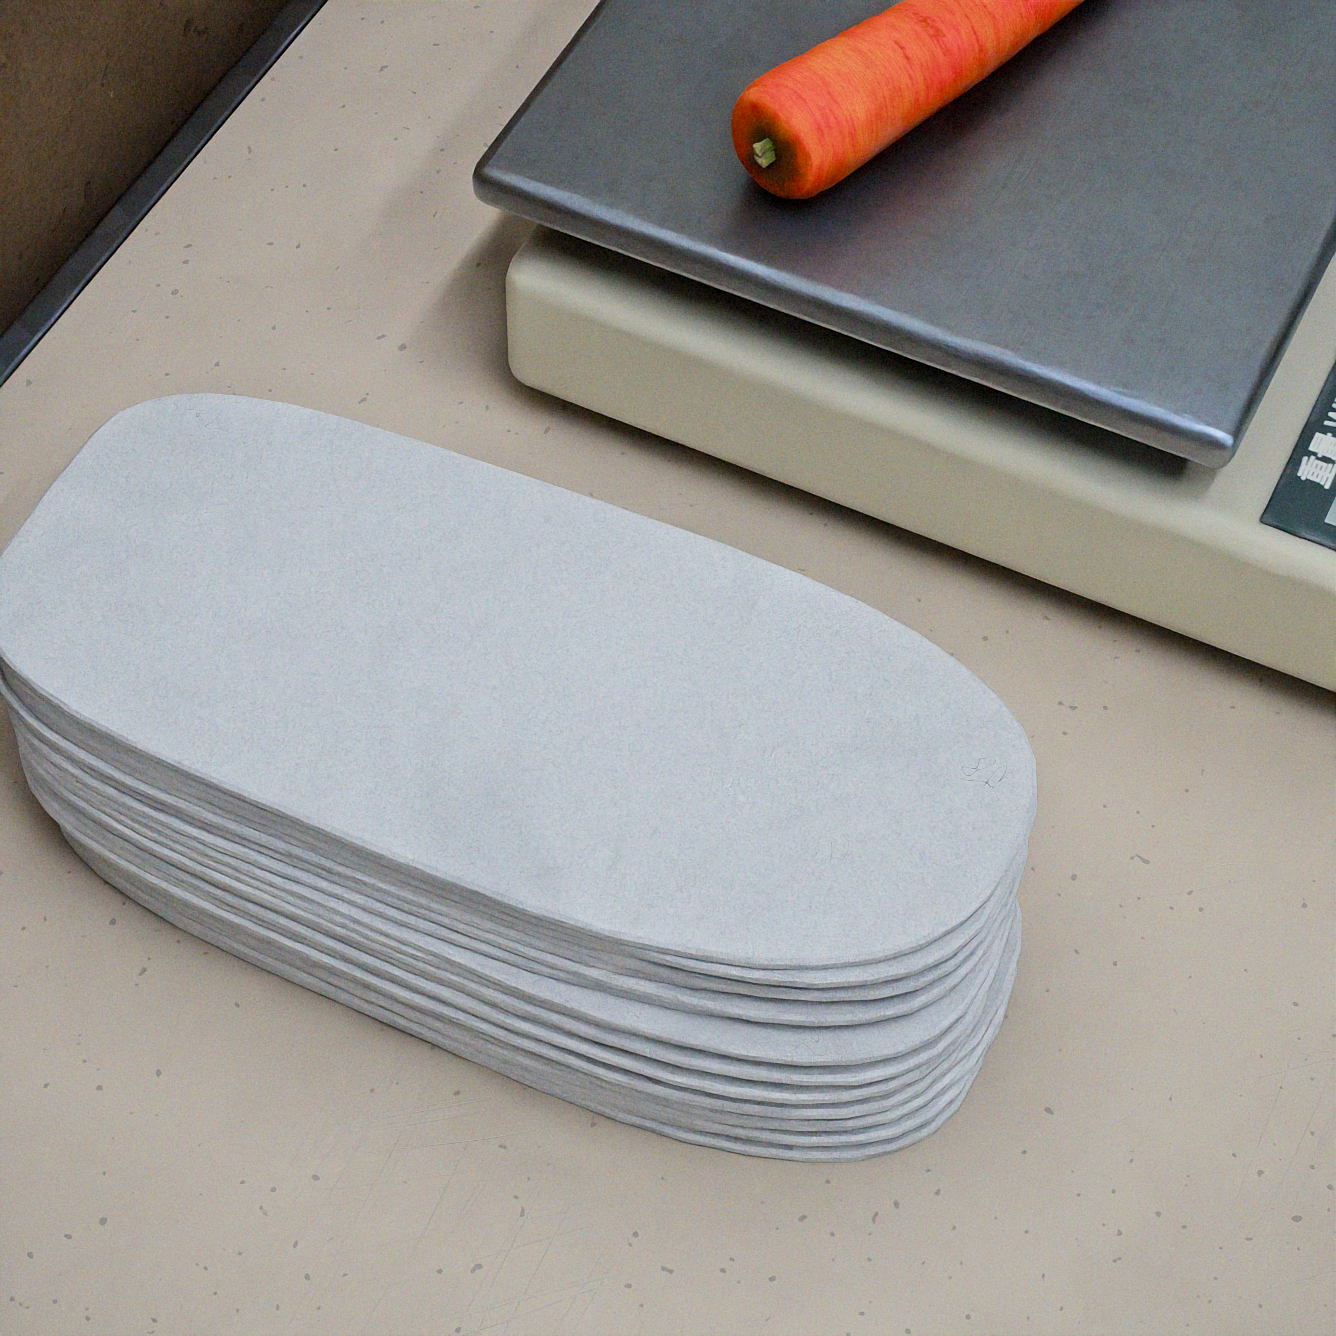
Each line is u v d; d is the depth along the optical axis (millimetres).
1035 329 764
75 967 755
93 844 742
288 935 725
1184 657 821
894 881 670
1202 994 756
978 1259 711
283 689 699
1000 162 801
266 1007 749
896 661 708
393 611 714
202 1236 711
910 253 779
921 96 785
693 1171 724
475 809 680
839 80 768
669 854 673
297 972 746
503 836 676
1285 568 767
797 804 682
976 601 832
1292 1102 738
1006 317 766
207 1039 743
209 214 918
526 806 681
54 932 761
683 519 848
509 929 682
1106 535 788
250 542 726
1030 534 802
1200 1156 728
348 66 960
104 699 697
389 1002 732
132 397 872
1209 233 786
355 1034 745
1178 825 787
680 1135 726
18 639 707
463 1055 740
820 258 778
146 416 749
